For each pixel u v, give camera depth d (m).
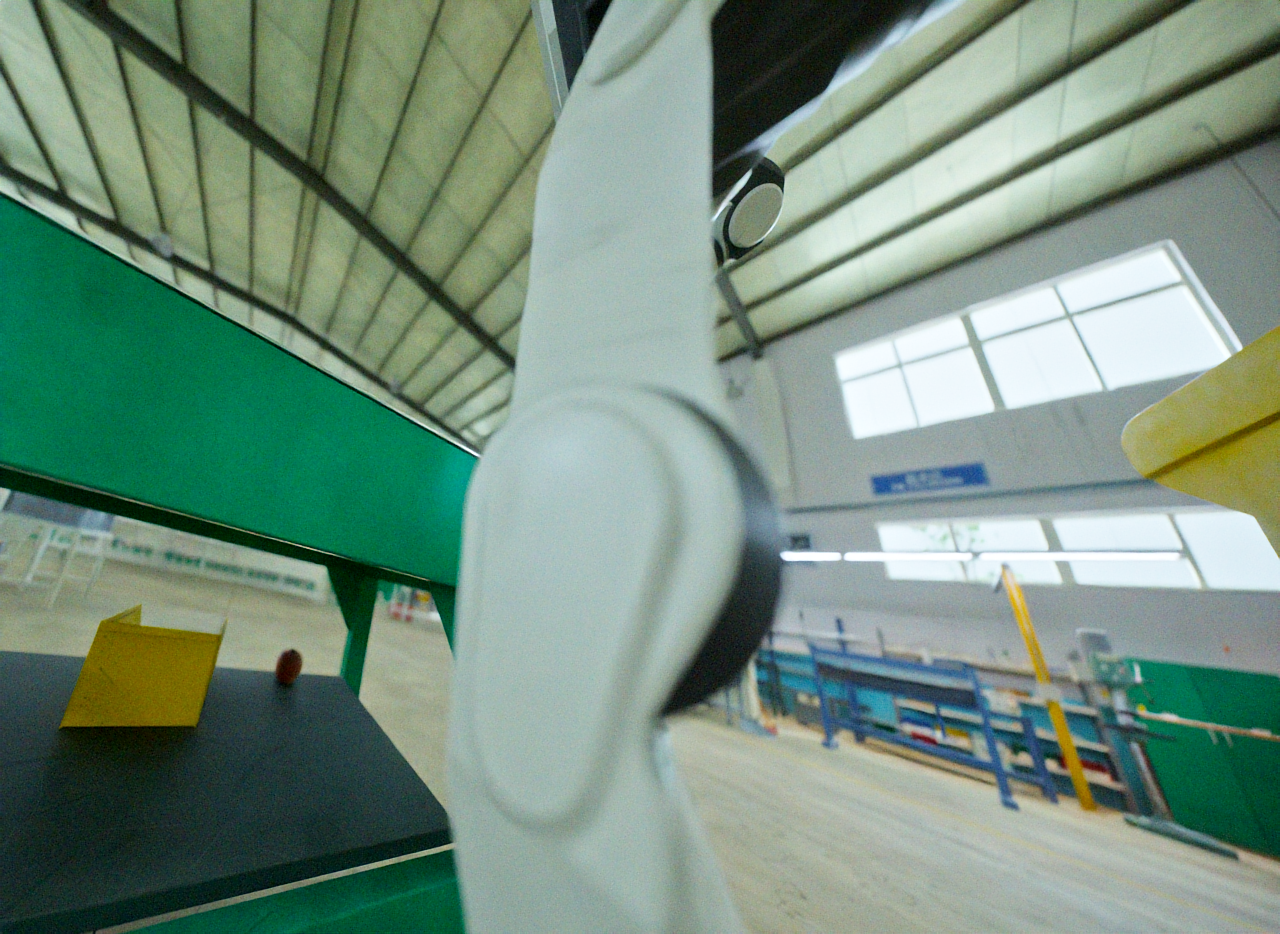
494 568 0.137
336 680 1.101
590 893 0.097
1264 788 3.729
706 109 0.171
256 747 0.602
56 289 0.284
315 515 0.381
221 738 0.605
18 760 0.442
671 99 0.180
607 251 0.203
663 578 0.102
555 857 0.104
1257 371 0.605
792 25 0.192
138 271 0.321
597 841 0.097
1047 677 4.174
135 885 0.321
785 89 0.214
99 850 0.347
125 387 0.301
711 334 0.153
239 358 0.360
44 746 0.479
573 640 0.110
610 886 0.093
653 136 0.186
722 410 0.140
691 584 0.100
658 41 0.190
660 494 0.105
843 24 0.191
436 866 0.457
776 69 0.207
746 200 0.533
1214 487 0.682
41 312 0.277
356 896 0.386
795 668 7.069
